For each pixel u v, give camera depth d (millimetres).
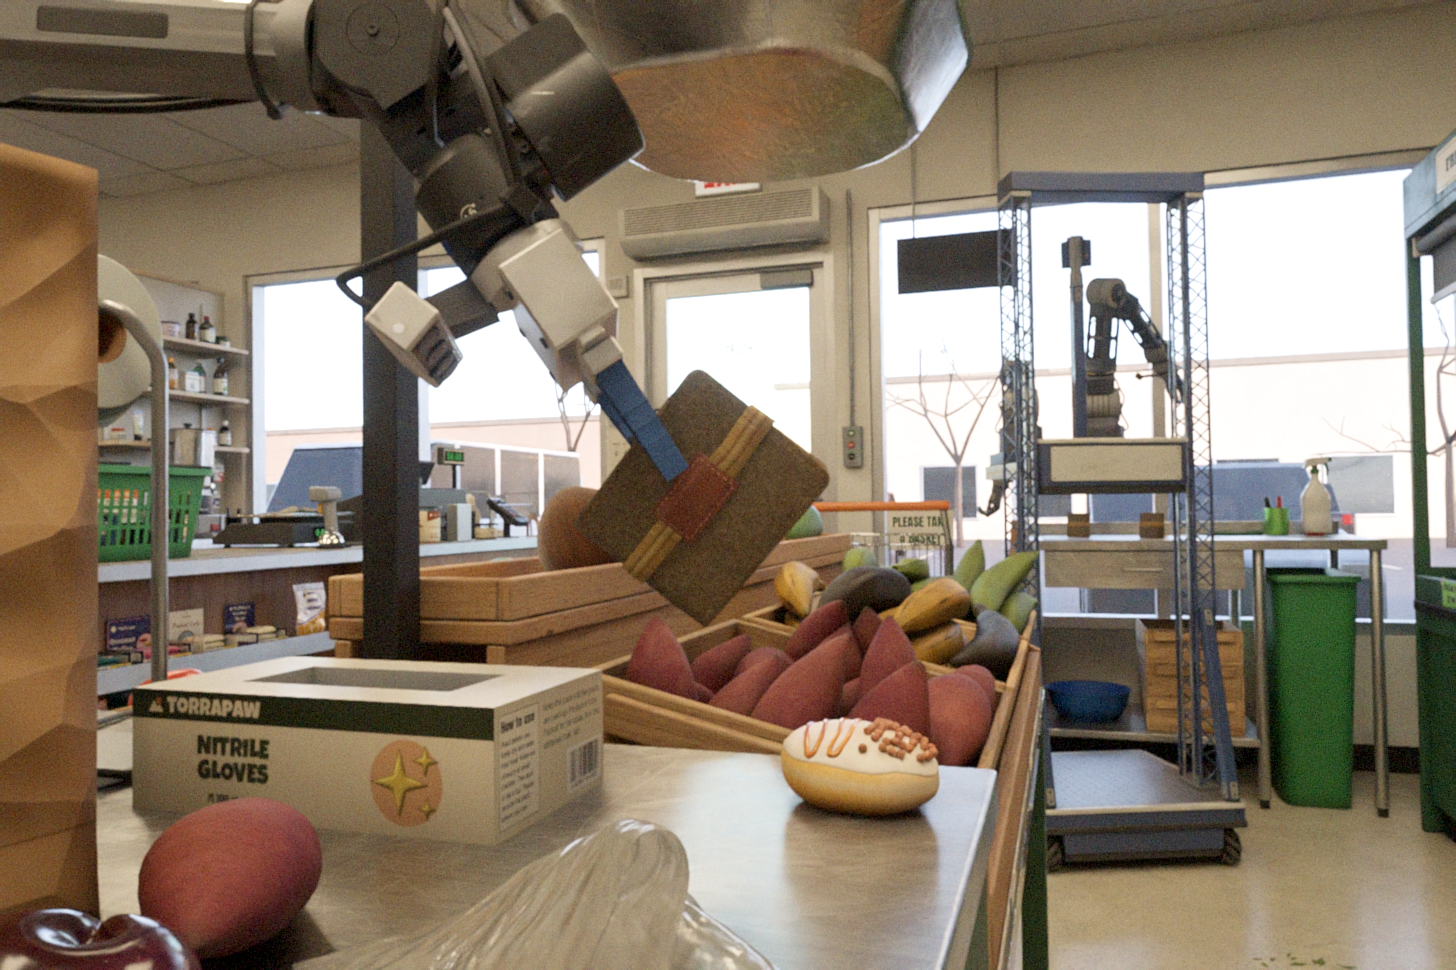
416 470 750
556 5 641
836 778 531
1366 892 2581
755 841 499
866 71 645
